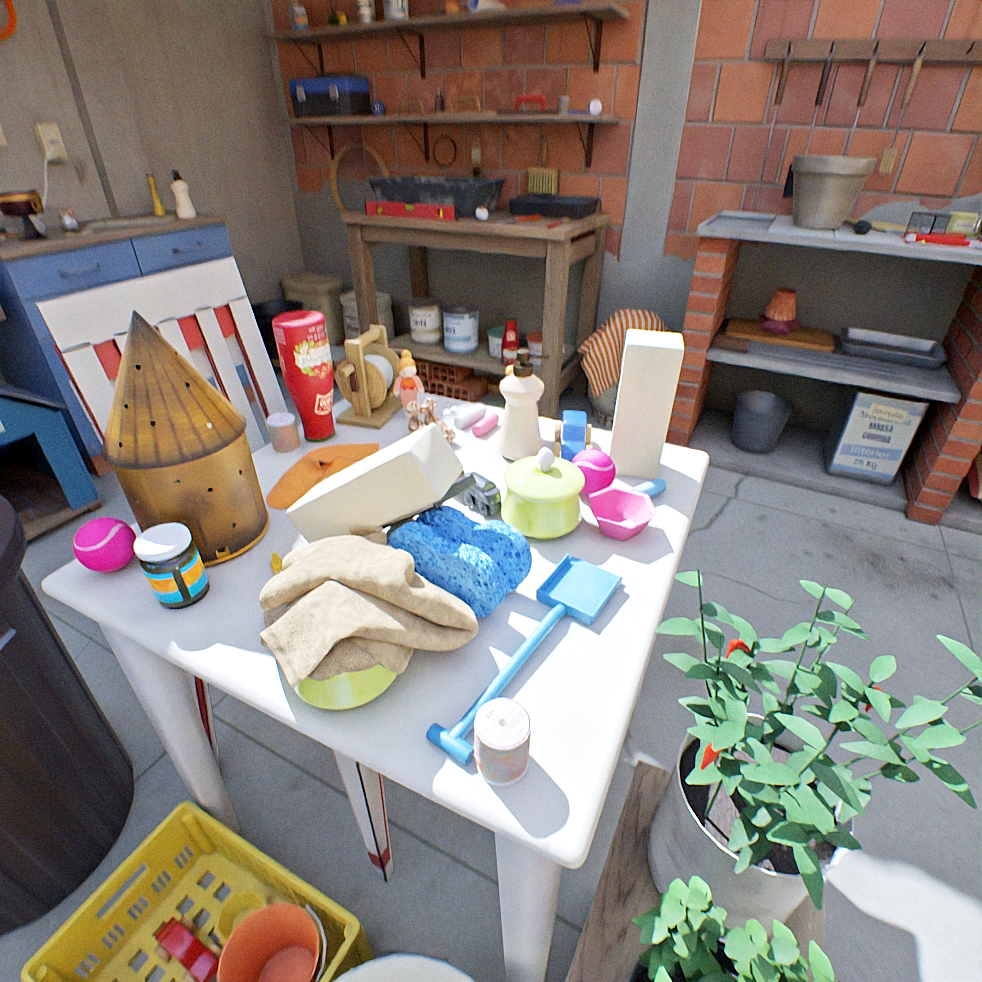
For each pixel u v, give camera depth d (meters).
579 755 0.472
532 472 0.700
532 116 2.114
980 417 1.683
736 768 0.463
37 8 1.860
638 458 0.831
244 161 2.775
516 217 2.270
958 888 0.972
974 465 1.967
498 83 2.333
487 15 2.003
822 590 0.526
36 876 0.885
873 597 1.618
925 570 1.719
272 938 0.867
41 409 1.701
